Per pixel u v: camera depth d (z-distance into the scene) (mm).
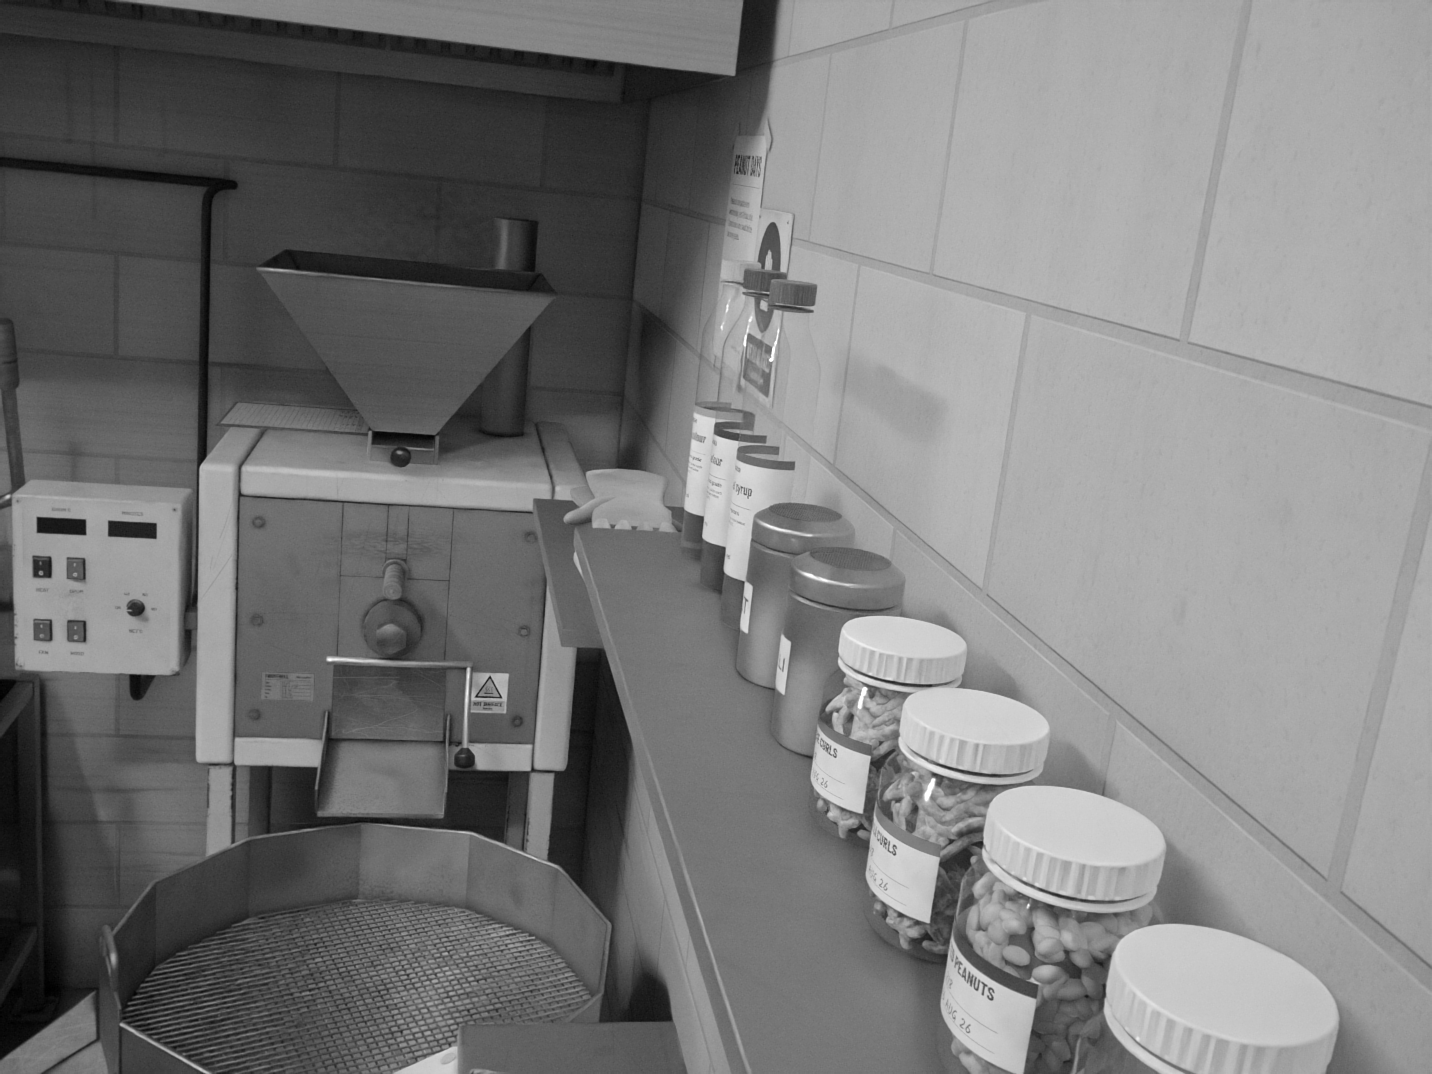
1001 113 973
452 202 2743
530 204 2770
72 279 2657
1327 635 588
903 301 1159
